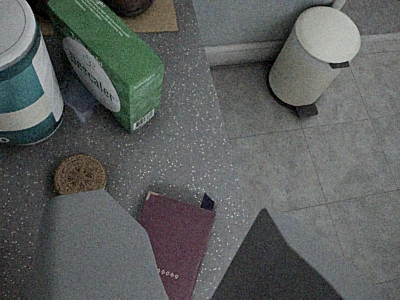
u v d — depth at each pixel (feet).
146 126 2.015
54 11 1.634
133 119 1.842
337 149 5.615
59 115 1.860
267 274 0.425
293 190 5.279
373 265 5.078
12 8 1.378
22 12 1.379
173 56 2.194
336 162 5.537
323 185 5.376
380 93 6.098
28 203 1.787
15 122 1.642
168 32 2.246
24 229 1.744
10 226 1.739
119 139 1.967
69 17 1.635
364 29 6.524
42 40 1.481
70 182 1.795
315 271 0.371
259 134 5.503
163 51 2.195
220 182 1.970
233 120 5.518
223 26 5.084
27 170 1.839
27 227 1.749
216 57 5.600
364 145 5.711
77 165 1.831
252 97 5.703
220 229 1.884
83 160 1.844
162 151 1.980
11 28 1.349
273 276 0.416
